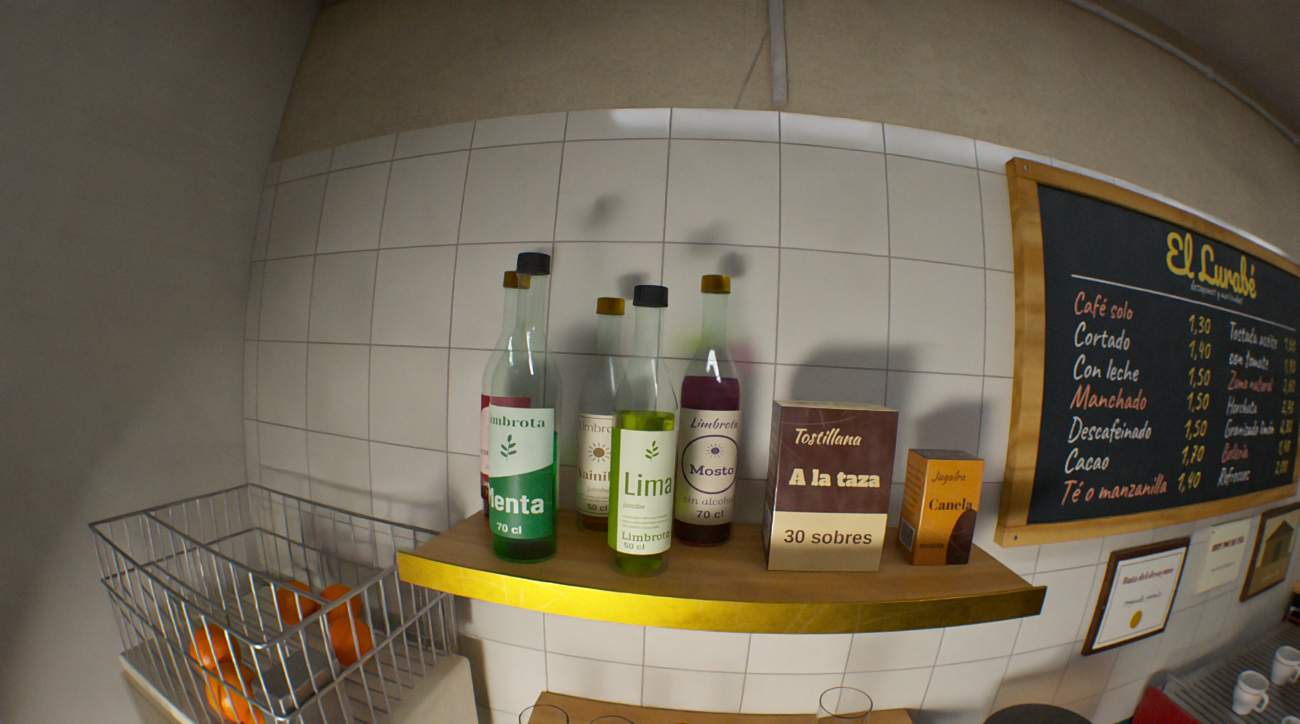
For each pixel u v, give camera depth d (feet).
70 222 0.991
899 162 1.958
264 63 2.014
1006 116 1.912
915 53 1.955
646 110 2.067
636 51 2.094
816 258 2.006
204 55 1.533
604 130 2.087
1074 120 1.861
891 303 1.976
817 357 2.012
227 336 2.185
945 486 1.503
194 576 1.800
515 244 2.133
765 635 2.046
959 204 1.932
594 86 2.116
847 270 1.993
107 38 0.848
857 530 1.500
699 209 2.051
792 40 2.018
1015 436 1.853
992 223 1.916
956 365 1.949
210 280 2.007
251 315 2.319
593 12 2.112
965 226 1.932
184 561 1.747
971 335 1.939
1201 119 1.706
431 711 1.588
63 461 1.021
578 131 2.099
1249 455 1.626
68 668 0.741
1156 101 1.765
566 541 1.721
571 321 2.111
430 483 2.193
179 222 1.708
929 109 1.959
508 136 2.133
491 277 2.146
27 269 0.778
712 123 2.039
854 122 1.975
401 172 2.194
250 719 0.945
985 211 1.919
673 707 2.093
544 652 2.152
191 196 1.756
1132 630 1.767
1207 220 1.635
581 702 2.093
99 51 0.835
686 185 2.055
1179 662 1.741
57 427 1.000
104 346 1.300
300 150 2.304
